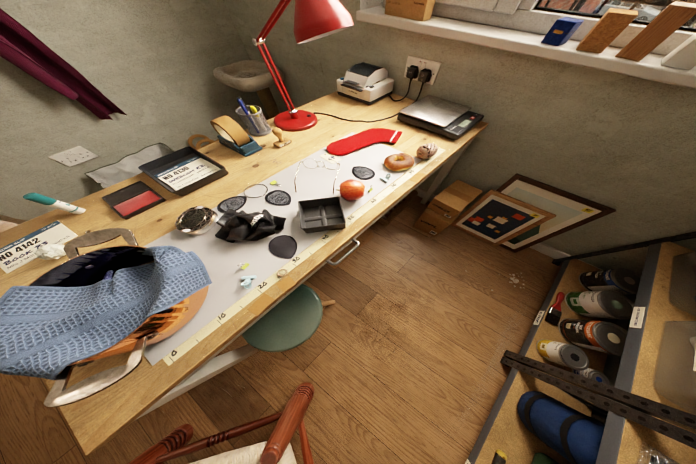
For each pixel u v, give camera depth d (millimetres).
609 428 517
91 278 412
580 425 593
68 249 385
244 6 1035
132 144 1227
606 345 779
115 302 340
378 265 1216
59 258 476
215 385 896
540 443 731
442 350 980
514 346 994
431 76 807
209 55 1192
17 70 819
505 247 1279
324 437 811
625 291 903
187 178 614
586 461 535
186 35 1074
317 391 889
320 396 880
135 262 456
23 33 743
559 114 689
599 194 823
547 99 674
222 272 462
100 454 777
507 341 1005
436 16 723
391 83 875
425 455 787
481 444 733
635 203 778
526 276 1191
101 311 329
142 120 1184
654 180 690
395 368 938
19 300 327
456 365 948
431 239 1320
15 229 518
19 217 1108
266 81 1163
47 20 792
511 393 808
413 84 880
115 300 342
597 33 511
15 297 326
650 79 514
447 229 1364
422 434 819
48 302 345
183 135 1381
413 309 1081
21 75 832
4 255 477
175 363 368
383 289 1138
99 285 366
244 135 644
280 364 941
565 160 791
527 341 928
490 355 972
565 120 693
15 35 754
